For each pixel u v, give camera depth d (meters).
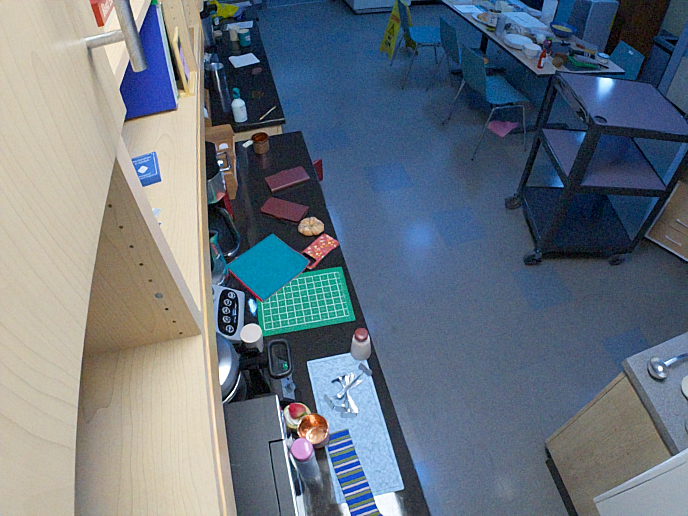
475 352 2.259
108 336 0.579
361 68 4.415
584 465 1.533
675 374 1.182
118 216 0.433
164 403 0.557
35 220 0.183
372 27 5.220
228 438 0.845
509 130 3.570
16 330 0.152
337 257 1.518
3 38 0.162
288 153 1.921
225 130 1.877
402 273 2.619
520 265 2.641
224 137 1.903
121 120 0.347
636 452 1.226
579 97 1.949
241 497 0.768
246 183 1.791
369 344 1.221
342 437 1.104
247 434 0.851
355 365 1.244
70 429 0.175
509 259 2.674
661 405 1.120
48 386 0.166
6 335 0.144
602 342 2.260
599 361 2.185
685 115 3.873
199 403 0.558
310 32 5.138
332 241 1.551
